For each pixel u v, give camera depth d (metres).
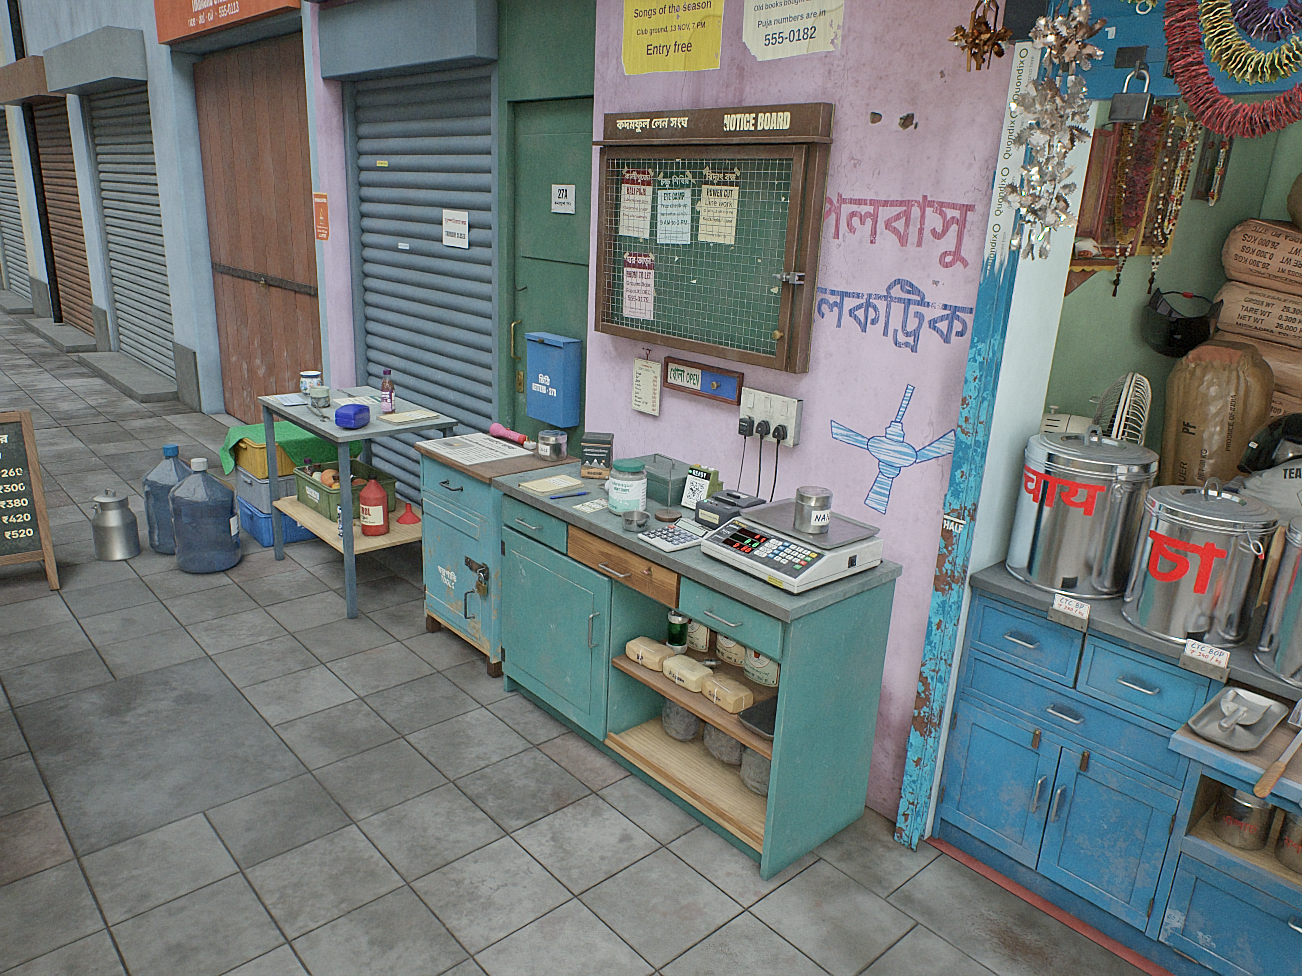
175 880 2.268
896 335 2.345
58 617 3.579
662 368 3.020
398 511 4.080
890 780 2.603
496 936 2.149
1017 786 2.347
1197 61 1.639
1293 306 3.255
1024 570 2.264
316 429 3.575
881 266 2.346
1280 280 3.289
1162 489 2.048
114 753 2.754
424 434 4.596
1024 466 2.273
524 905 2.247
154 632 3.500
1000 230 2.028
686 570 2.340
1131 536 2.159
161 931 2.114
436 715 3.041
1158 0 1.750
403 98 4.211
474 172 3.902
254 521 4.396
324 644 3.470
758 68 2.528
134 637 3.454
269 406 3.914
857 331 2.433
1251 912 1.978
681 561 2.355
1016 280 2.094
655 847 2.470
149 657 3.314
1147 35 1.779
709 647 2.809
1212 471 3.030
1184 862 2.061
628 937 2.165
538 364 3.614
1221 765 1.667
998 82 2.047
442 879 2.317
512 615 3.042
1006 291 2.047
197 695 3.085
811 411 2.591
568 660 2.838
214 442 6.061
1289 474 2.469
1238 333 3.449
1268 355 3.336
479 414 4.200
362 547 3.652
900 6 2.189
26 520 3.740
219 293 6.495
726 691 2.460
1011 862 2.405
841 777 2.495
